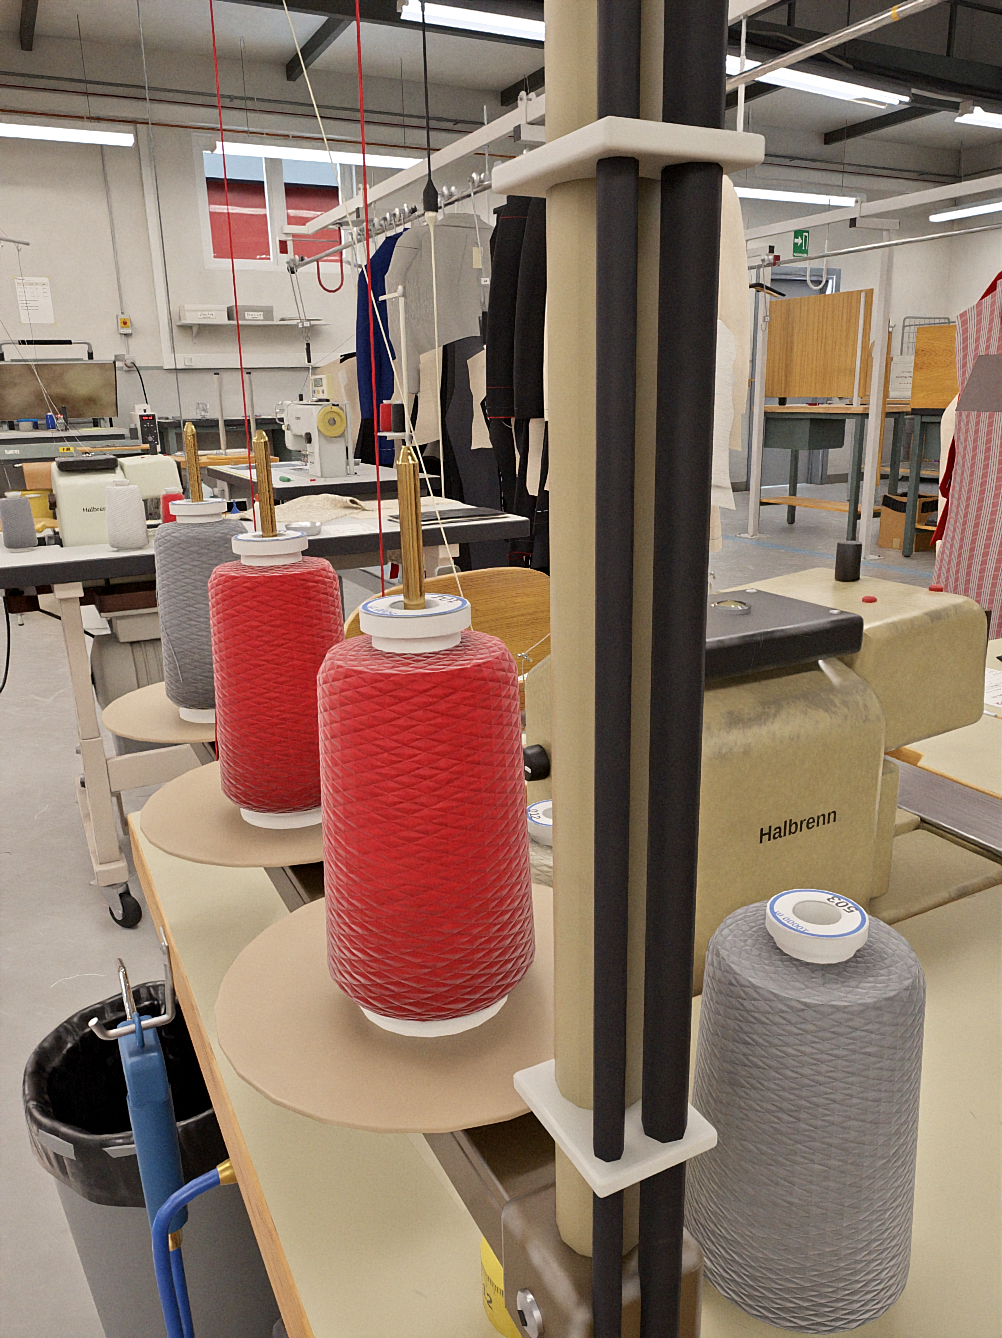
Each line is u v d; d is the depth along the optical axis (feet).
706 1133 0.604
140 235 22.473
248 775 1.249
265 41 21.399
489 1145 0.769
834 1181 0.922
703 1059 1.001
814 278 31.712
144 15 19.746
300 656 1.216
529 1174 0.739
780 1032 0.902
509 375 9.663
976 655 1.888
